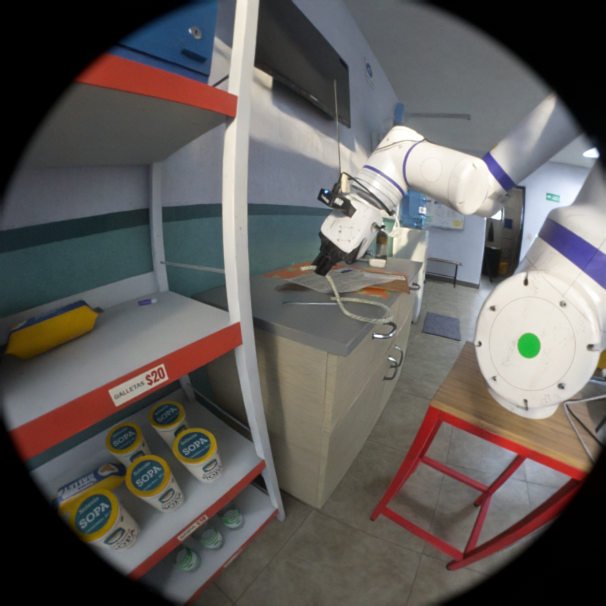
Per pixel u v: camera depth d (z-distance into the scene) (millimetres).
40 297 253
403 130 331
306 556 490
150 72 121
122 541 179
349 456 731
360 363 518
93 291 349
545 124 175
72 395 147
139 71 113
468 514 543
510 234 5087
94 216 321
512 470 460
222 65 417
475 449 841
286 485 678
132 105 154
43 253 246
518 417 290
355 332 399
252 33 182
